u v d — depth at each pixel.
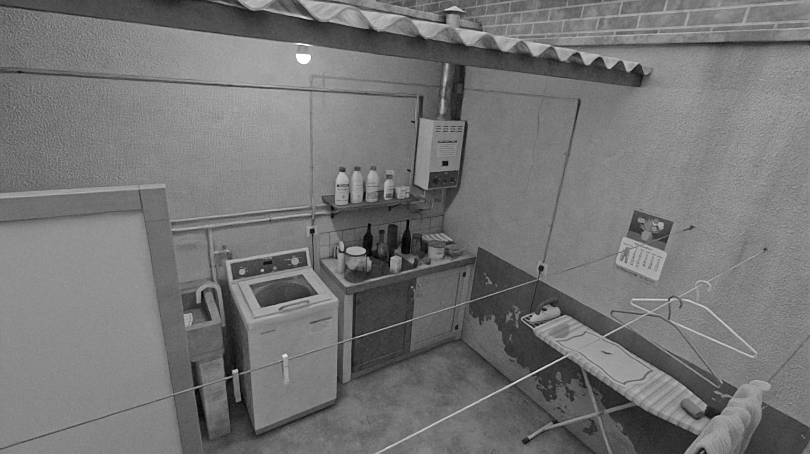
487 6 3.119
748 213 1.805
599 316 2.497
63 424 0.855
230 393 2.866
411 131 3.187
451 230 3.632
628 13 2.259
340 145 2.878
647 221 2.175
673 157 2.030
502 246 3.121
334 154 2.875
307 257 2.890
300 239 2.950
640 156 2.164
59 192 0.717
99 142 2.094
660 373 2.169
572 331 2.481
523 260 2.959
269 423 2.545
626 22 2.274
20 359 0.772
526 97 2.743
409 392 3.024
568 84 2.465
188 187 2.407
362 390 3.003
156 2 0.884
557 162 2.605
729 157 1.836
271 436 2.561
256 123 2.504
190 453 1.040
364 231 3.240
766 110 1.707
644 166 2.154
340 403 2.866
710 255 1.951
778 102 1.671
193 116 2.297
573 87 2.440
